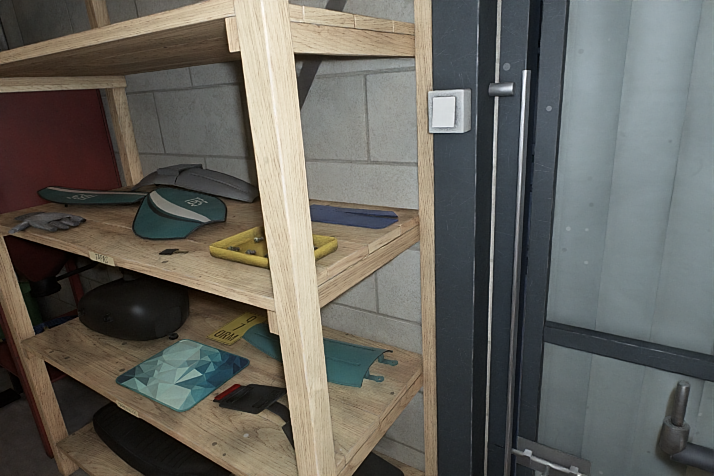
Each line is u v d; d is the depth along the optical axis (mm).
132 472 1324
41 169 1450
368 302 1192
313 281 620
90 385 1122
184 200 1118
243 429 924
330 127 1092
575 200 888
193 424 948
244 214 1078
